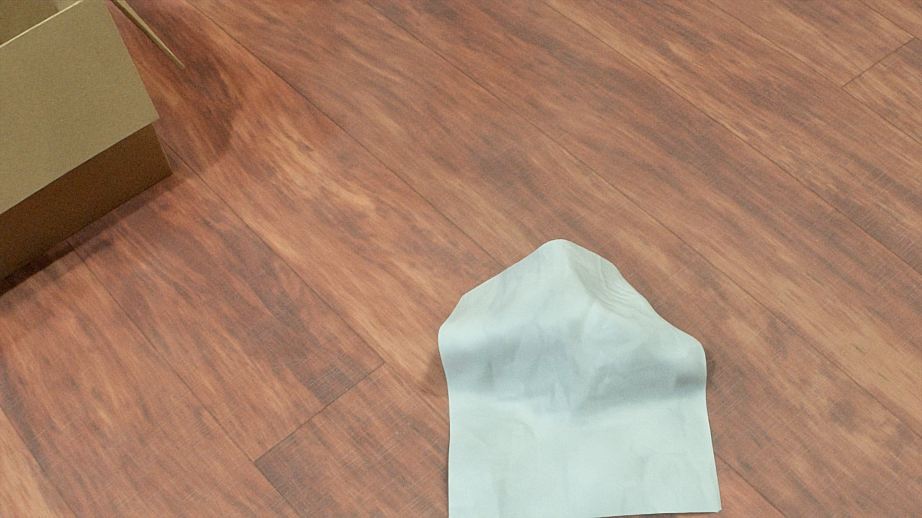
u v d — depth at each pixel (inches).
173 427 29.62
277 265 32.23
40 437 29.42
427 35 37.11
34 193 30.40
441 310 31.54
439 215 33.19
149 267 32.19
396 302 31.65
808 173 34.38
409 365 30.66
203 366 30.55
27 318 31.30
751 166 34.43
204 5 38.06
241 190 33.63
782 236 33.11
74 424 29.62
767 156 34.67
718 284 32.19
